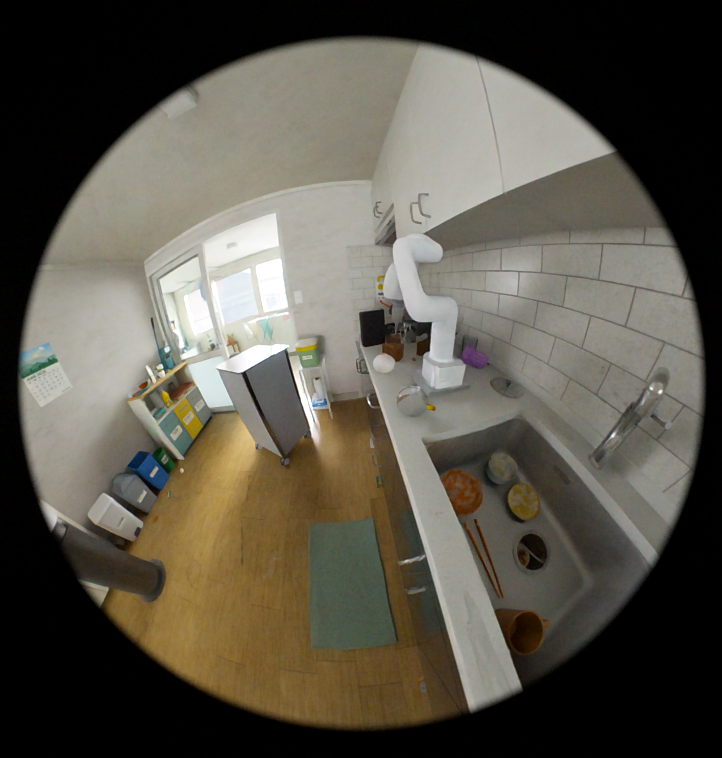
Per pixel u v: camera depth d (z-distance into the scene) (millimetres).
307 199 983
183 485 969
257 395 994
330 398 1845
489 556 233
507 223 286
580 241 152
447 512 232
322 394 1829
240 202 837
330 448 1450
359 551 722
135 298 814
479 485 379
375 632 316
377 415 831
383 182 682
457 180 238
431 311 428
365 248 1287
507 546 238
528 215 201
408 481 301
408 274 408
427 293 1205
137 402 817
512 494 351
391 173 543
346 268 1375
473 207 249
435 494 267
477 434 429
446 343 498
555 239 220
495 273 529
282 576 562
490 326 654
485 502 368
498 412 423
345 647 250
